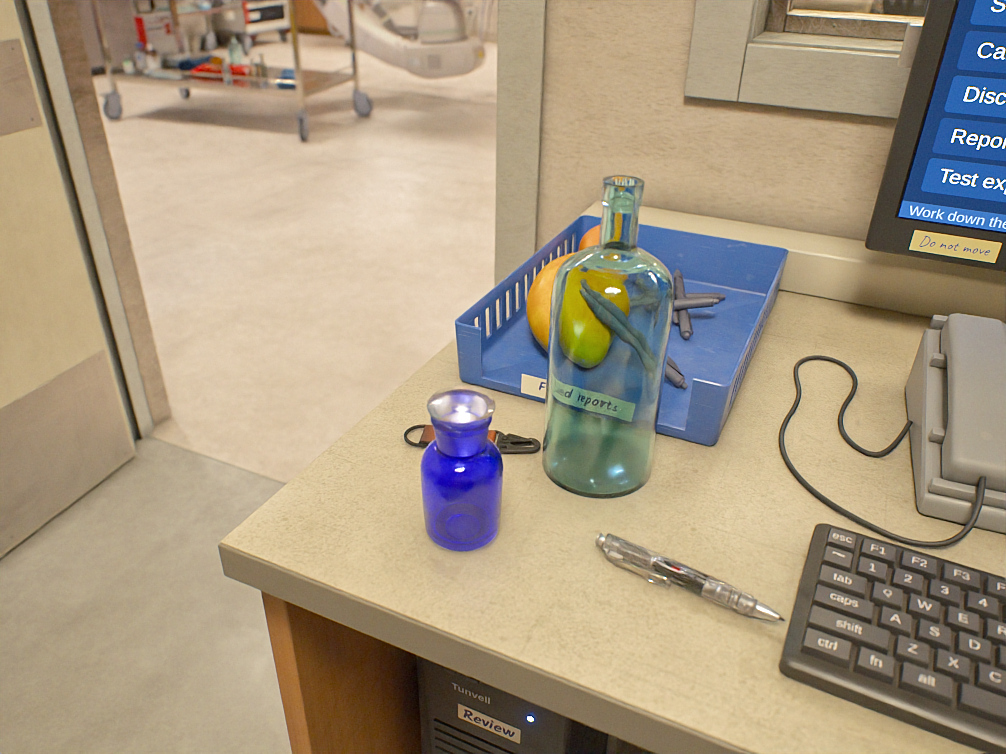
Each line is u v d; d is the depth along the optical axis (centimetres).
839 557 52.5
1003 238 73.4
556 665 47.4
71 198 163.4
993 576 51.9
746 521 59.1
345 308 261.0
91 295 166.2
